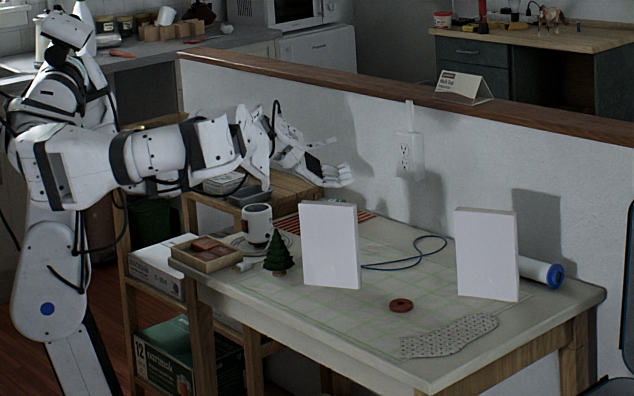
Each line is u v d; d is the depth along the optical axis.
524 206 2.315
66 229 2.151
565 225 2.233
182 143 1.687
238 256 2.428
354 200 2.779
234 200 2.704
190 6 4.990
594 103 4.737
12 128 1.880
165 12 4.789
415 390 1.893
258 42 4.770
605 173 2.132
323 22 5.258
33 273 2.145
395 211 2.656
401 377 1.878
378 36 5.841
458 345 1.949
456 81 2.476
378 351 1.950
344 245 2.231
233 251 2.440
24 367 3.581
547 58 4.779
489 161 2.378
